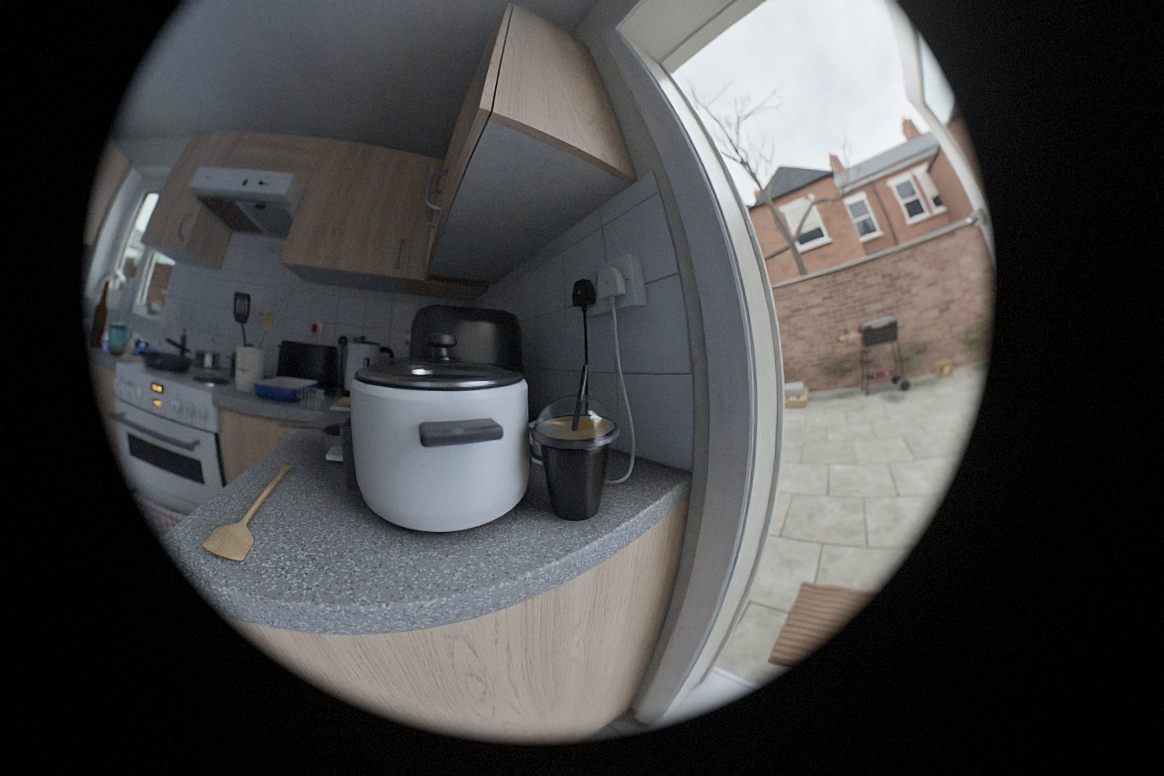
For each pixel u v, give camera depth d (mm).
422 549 131
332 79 721
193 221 409
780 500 673
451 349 480
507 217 549
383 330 1109
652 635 130
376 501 150
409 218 1022
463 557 131
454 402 191
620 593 143
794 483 738
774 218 4164
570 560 135
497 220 560
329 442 251
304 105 787
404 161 1064
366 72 758
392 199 995
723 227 269
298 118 846
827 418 1231
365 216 912
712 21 359
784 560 310
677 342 320
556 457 209
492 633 78
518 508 219
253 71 441
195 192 374
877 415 741
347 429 192
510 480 205
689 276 320
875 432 605
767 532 198
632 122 437
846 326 1749
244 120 653
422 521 147
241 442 304
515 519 197
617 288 364
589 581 135
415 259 997
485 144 333
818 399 1726
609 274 382
